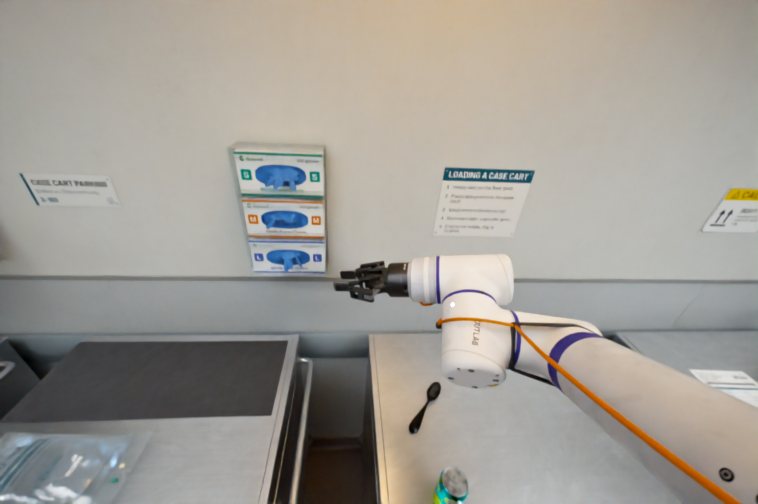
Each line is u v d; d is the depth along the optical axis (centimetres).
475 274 54.6
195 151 85.6
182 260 104.2
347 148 87.6
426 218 101.1
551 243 109.4
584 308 127.9
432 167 92.1
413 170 92.2
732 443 20.2
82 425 84.2
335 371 140.3
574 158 93.1
